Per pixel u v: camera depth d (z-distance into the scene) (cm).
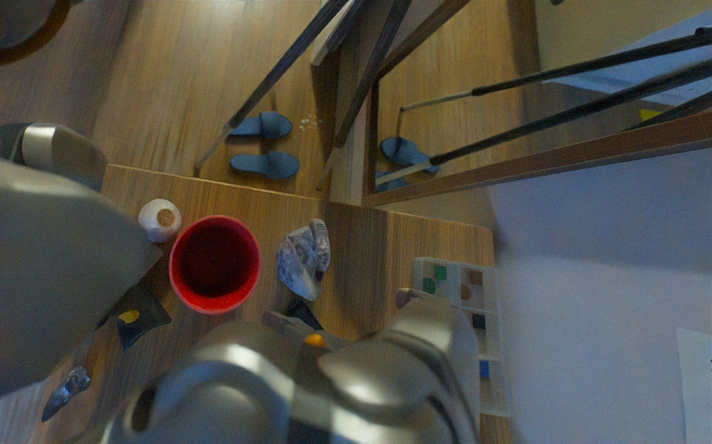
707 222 34.7
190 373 11.8
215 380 11.6
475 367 17.9
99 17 133.2
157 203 43.7
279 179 127.1
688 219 36.0
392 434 9.9
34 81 122.7
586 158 43.0
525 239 51.6
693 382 33.7
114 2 136.0
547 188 49.7
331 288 48.2
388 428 10.1
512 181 55.3
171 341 43.1
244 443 10.3
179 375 11.9
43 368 13.8
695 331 34.2
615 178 42.2
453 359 15.7
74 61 127.1
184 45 136.5
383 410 10.7
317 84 142.4
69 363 40.7
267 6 148.0
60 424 39.2
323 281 48.3
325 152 135.2
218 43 139.3
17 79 121.8
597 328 41.5
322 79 143.4
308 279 40.9
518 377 49.5
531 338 48.5
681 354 34.7
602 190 43.3
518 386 49.3
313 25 53.3
